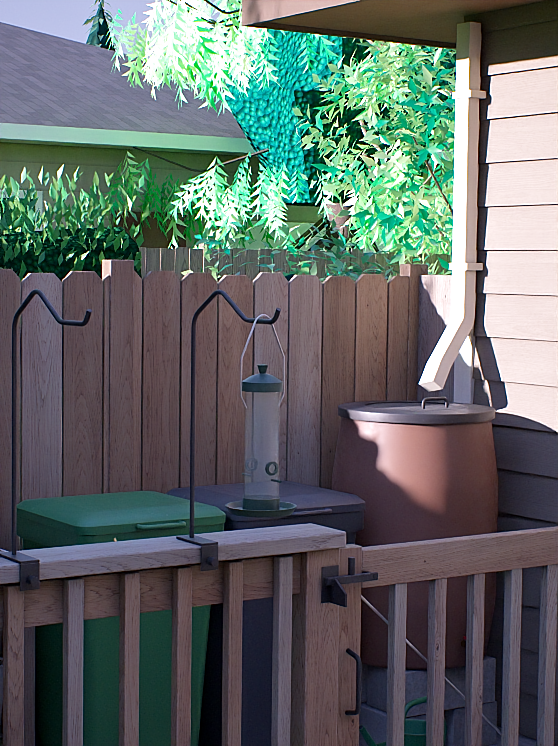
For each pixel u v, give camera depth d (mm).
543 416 5468
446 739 5408
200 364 5507
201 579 3361
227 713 3390
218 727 5057
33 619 3153
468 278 5686
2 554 3141
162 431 5440
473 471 5259
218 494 5063
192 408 3342
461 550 3750
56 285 5190
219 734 5055
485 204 5682
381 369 5937
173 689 3327
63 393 5230
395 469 5212
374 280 5894
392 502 5213
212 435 5551
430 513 5201
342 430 5401
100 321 5286
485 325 5702
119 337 5321
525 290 5523
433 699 3739
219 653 5018
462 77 5659
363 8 5611
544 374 5458
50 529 4726
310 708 3506
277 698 3458
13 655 3106
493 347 5679
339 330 5821
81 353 5254
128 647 3245
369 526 5256
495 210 5654
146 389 5396
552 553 3910
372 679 5367
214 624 5031
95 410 5296
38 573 3092
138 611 3253
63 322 2925
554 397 5429
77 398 5256
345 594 3464
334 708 3543
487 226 5685
